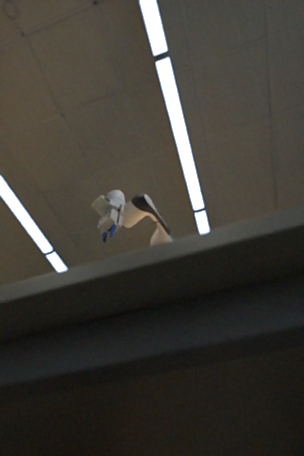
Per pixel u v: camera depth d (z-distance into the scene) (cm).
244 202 285.1
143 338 26.1
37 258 323.8
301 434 56.0
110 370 25.7
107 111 227.2
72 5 185.7
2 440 52.9
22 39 196.2
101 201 96.7
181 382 40.3
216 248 24.6
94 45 199.6
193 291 28.0
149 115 230.1
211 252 24.9
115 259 28.0
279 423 51.8
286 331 22.6
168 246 26.9
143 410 46.1
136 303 28.9
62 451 58.0
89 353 26.7
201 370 38.3
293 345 23.9
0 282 346.6
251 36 199.1
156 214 109.2
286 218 24.6
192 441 56.6
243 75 214.2
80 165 255.1
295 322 22.6
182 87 218.1
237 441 57.5
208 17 191.7
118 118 230.8
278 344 23.8
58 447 56.4
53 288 27.3
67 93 218.2
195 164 257.9
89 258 326.2
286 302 24.4
